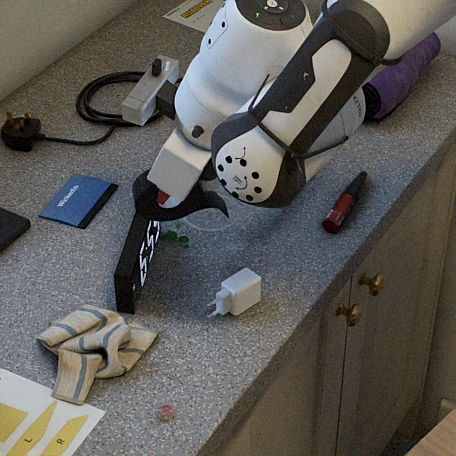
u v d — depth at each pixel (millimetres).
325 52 941
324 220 1457
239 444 1438
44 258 1431
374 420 2007
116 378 1273
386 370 1959
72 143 1605
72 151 1607
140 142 1623
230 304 1338
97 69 1775
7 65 1698
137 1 1944
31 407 1240
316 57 948
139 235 1369
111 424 1221
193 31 1864
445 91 1721
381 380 1952
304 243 1450
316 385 1646
